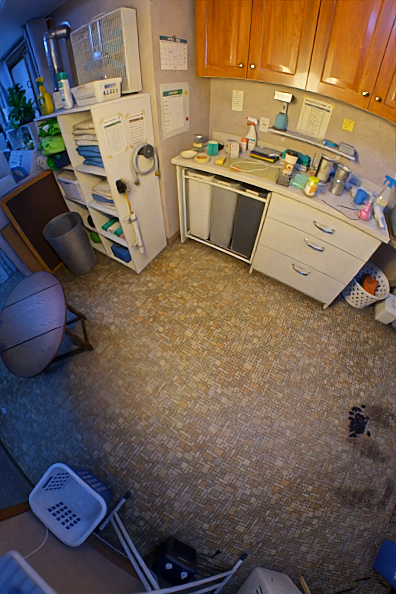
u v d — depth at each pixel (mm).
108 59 752
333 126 1046
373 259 1559
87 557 464
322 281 1396
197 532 719
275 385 1258
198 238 2069
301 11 436
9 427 981
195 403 1203
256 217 1427
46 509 595
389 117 624
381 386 1172
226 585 477
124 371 1313
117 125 903
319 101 968
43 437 992
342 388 1206
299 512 749
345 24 389
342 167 1001
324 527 652
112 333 1473
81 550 490
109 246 1846
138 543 653
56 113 834
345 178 982
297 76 750
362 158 1079
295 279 1541
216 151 1323
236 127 1448
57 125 929
